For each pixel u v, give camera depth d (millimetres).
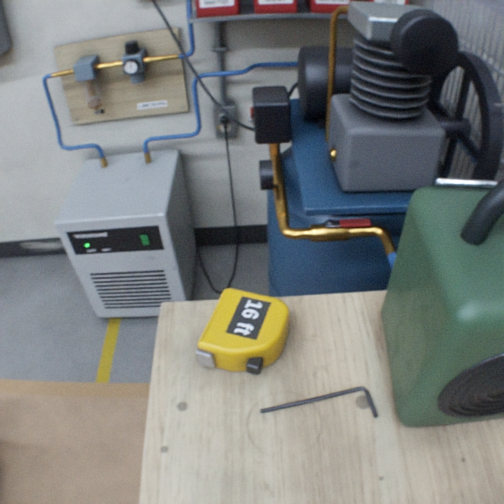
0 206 1641
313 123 846
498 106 472
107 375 1402
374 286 830
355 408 364
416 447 332
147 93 1325
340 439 344
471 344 240
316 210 648
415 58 447
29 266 1805
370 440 341
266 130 759
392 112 580
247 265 1753
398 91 561
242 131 1466
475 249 261
